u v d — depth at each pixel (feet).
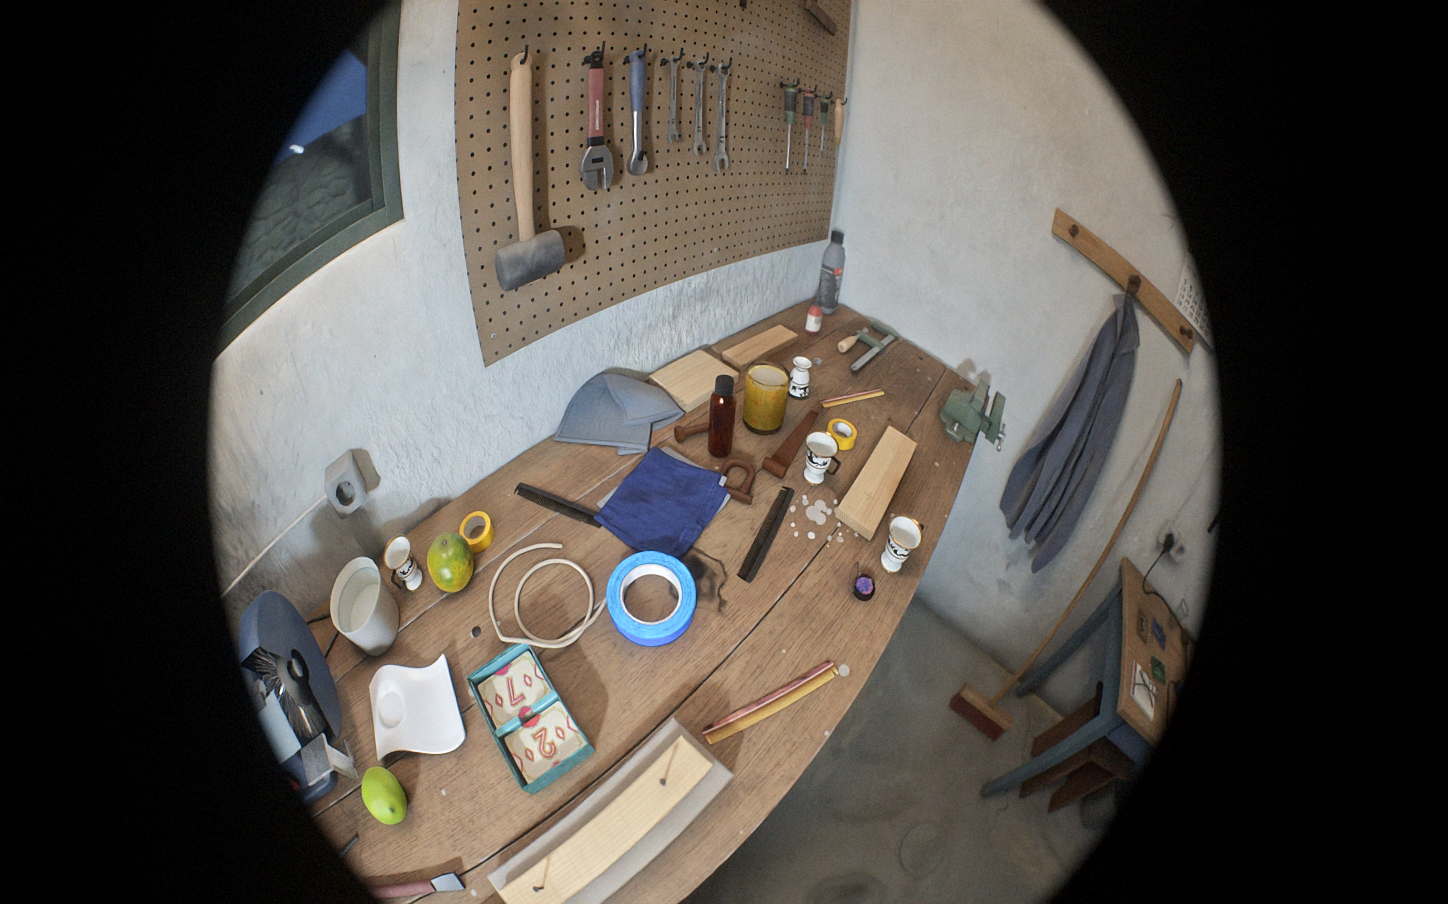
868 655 1.557
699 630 1.628
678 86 1.738
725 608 1.707
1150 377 1.698
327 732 0.755
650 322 2.651
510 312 1.758
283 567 1.025
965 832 2.620
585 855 0.839
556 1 0.972
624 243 2.093
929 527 2.057
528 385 2.131
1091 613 2.785
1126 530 2.257
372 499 1.515
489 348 1.751
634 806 0.993
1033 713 3.490
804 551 1.932
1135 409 1.935
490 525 1.810
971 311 3.124
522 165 1.302
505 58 1.013
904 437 2.487
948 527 4.236
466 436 1.921
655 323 2.690
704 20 1.538
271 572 0.944
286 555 1.041
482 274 1.538
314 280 0.868
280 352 0.806
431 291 1.417
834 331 3.563
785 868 2.701
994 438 2.501
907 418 2.742
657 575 1.796
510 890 0.671
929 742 3.562
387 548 1.430
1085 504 2.439
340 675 1.075
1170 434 1.601
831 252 3.459
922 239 3.195
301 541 1.130
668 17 1.398
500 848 0.859
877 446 2.403
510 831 0.921
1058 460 2.528
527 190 1.387
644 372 2.829
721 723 1.347
